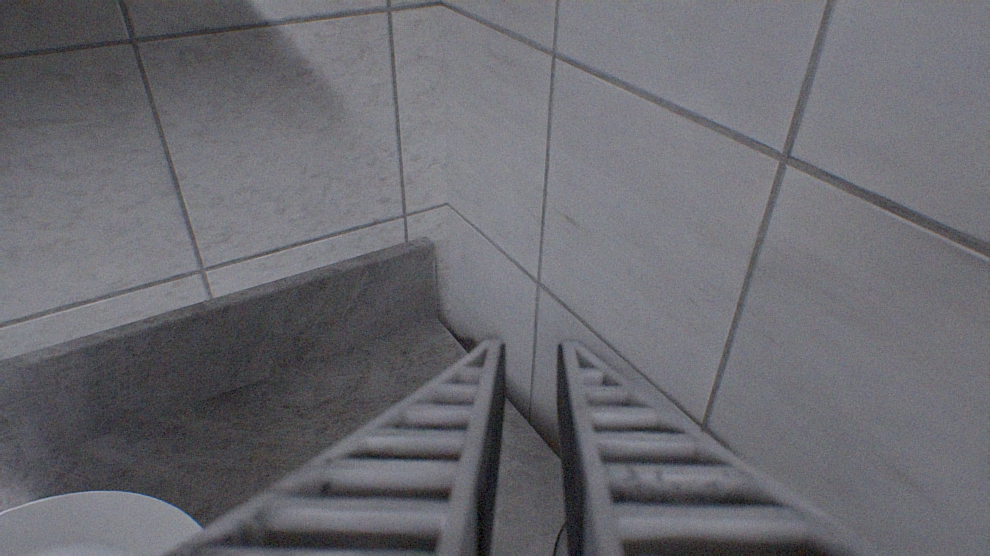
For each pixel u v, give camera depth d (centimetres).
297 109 56.4
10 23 43.3
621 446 10.1
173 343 59.5
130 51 47.7
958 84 25.9
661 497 9.0
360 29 55.8
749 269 37.8
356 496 9.2
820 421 36.8
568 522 10.7
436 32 59.6
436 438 10.2
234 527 7.7
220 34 50.3
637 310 47.9
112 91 48.4
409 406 11.6
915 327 30.4
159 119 51.1
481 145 60.1
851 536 7.4
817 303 34.6
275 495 8.3
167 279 58.1
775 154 33.9
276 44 52.8
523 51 50.0
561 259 54.5
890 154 28.9
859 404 34.3
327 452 9.6
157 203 54.3
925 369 30.6
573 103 46.8
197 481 56.9
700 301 42.0
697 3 35.2
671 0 36.6
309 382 66.8
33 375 54.2
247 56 52.1
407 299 71.7
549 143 50.8
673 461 10.1
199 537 7.4
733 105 35.2
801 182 33.1
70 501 50.7
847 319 33.3
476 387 12.6
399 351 70.9
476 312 72.7
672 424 10.8
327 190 62.0
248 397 65.0
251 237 60.3
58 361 54.7
